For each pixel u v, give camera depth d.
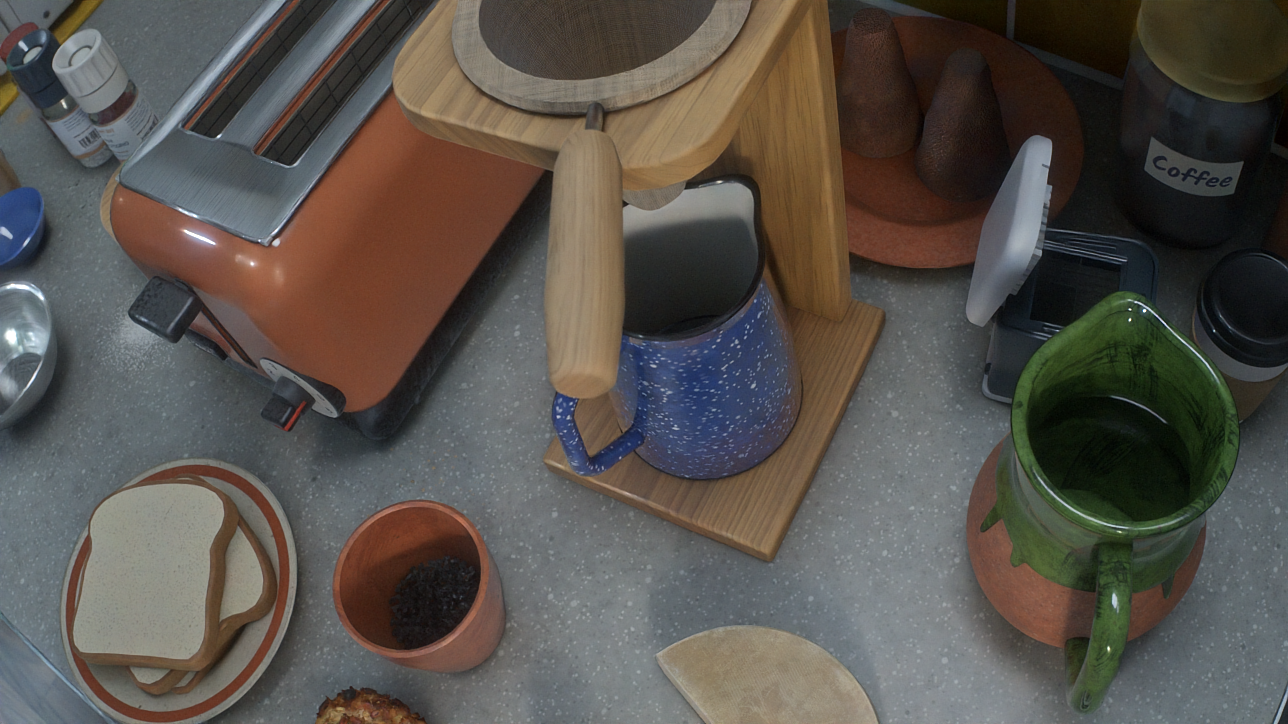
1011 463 0.503
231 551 0.645
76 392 0.770
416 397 0.690
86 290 0.816
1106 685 0.438
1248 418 0.609
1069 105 0.713
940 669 0.578
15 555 0.712
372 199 0.584
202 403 0.743
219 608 0.629
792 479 0.628
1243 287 0.533
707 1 0.430
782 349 0.585
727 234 0.595
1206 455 0.459
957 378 0.656
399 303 0.636
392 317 0.635
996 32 0.768
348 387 0.636
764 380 0.579
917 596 0.600
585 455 0.579
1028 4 0.728
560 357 0.318
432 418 0.705
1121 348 0.487
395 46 0.601
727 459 0.616
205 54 0.924
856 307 0.672
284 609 0.637
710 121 0.376
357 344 0.617
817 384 0.652
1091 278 0.592
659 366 0.550
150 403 0.751
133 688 0.631
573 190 0.343
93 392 0.766
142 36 0.961
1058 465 0.593
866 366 0.670
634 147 0.376
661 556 0.637
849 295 0.663
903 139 0.722
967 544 0.555
